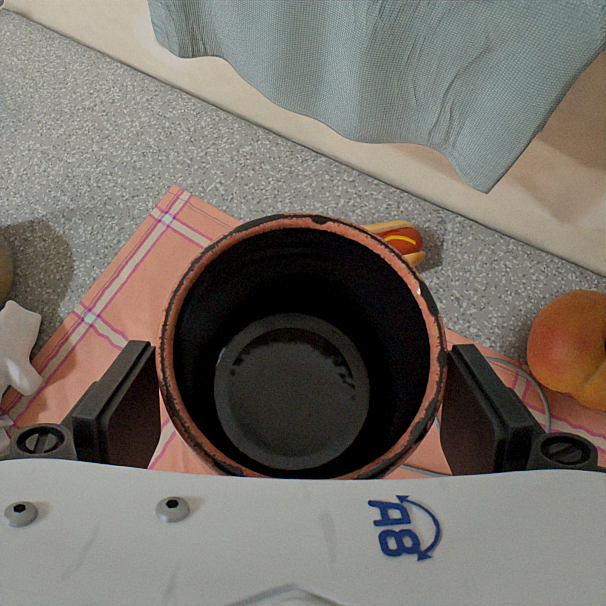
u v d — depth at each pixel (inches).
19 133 20.30
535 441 2.88
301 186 17.51
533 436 3.20
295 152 18.54
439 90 9.65
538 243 15.25
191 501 2.00
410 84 9.95
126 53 22.58
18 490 1.99
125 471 2.21
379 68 9.78
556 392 11.76
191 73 20.42
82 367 13.63
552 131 11.91
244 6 10.99
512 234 15.73
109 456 3.34
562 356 10.44
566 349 10.44
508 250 15.00
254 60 12.12
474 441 3.45
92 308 14.93
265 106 18.95
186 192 17.70
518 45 7.82
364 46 9.53
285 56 11.24
